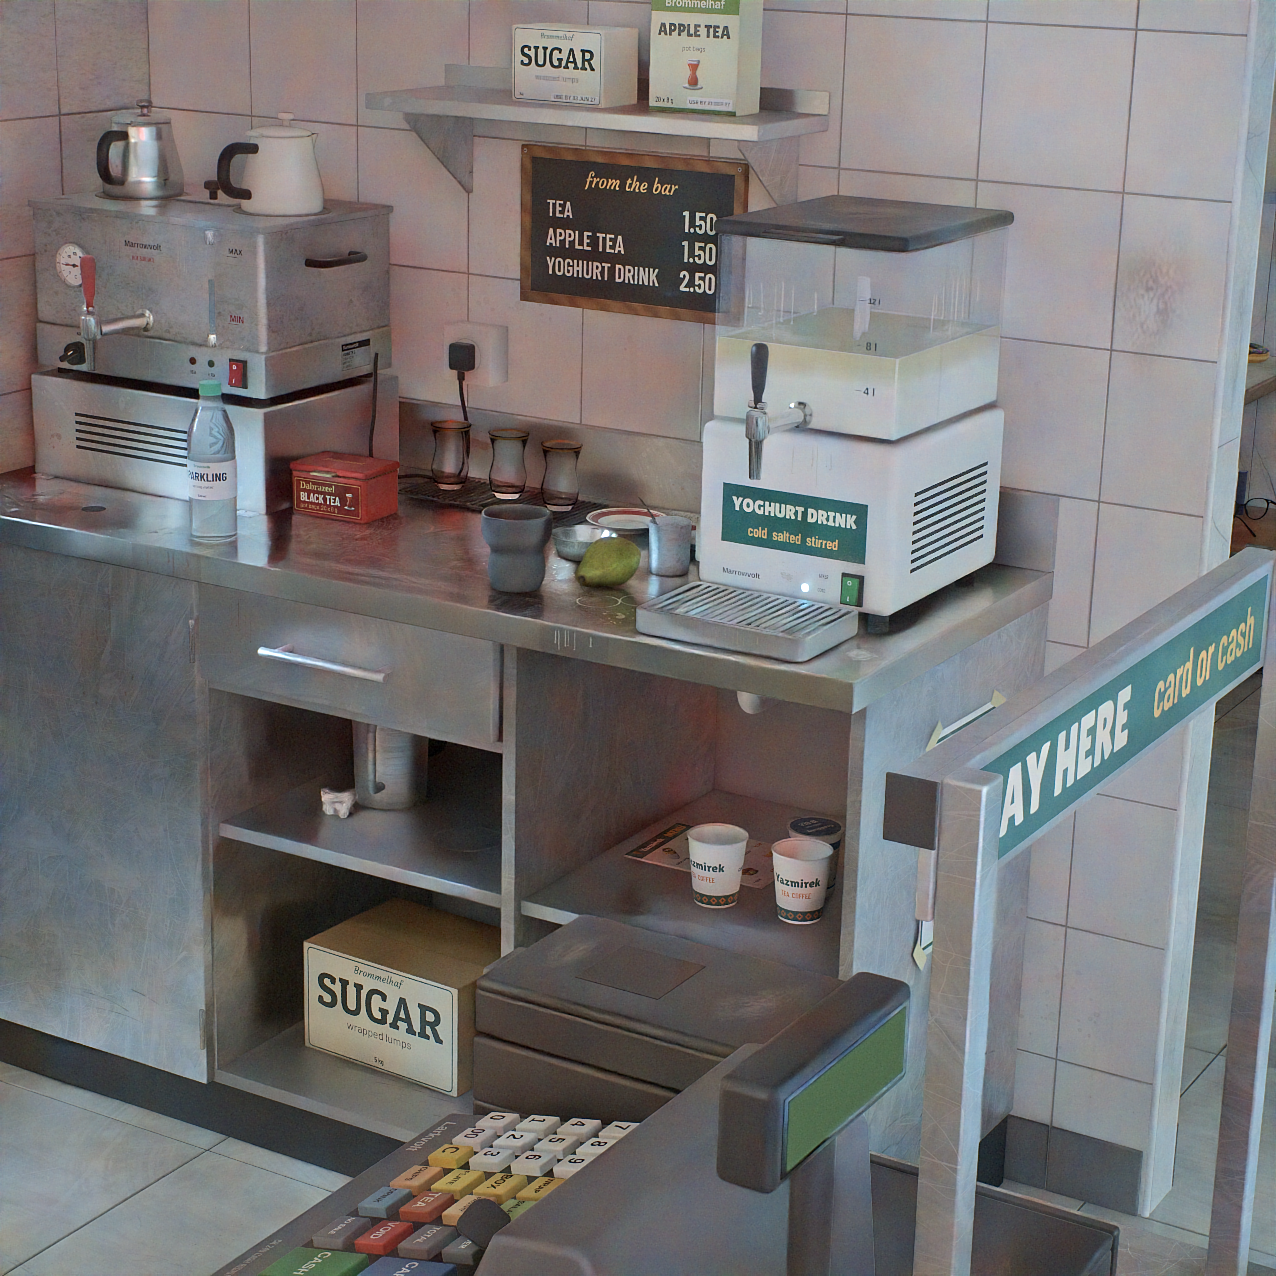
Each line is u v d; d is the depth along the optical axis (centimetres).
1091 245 331.2
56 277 372.6
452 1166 153.7
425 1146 158.1
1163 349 329.5
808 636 300.8
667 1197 132.2
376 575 333.4
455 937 374.0
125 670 356.3
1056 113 329.4
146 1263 342.7
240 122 396.5
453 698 328.1
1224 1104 151.6
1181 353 328.4
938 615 321.9
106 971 372.4
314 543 348.1
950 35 334.2
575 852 345.0
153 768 358.0
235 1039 370.9
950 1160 110.3
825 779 366.8
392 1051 366.6
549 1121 157.0
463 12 371.3
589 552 329.4
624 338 370.4
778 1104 118.8
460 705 327.7
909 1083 331.0
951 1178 110.5
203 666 348.7
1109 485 337.6
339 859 349.1
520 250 373.9
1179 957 353.0
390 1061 367.3
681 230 360.0
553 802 337.8
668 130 335.6
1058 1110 363.9
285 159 361.2
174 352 364.6
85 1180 363.5
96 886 369.3
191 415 364.4
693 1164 135.0
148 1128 378.7
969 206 338.4
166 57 400.8
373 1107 358.4
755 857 350.2
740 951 320.6
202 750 353.7
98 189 398.1
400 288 388.5
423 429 390.2
